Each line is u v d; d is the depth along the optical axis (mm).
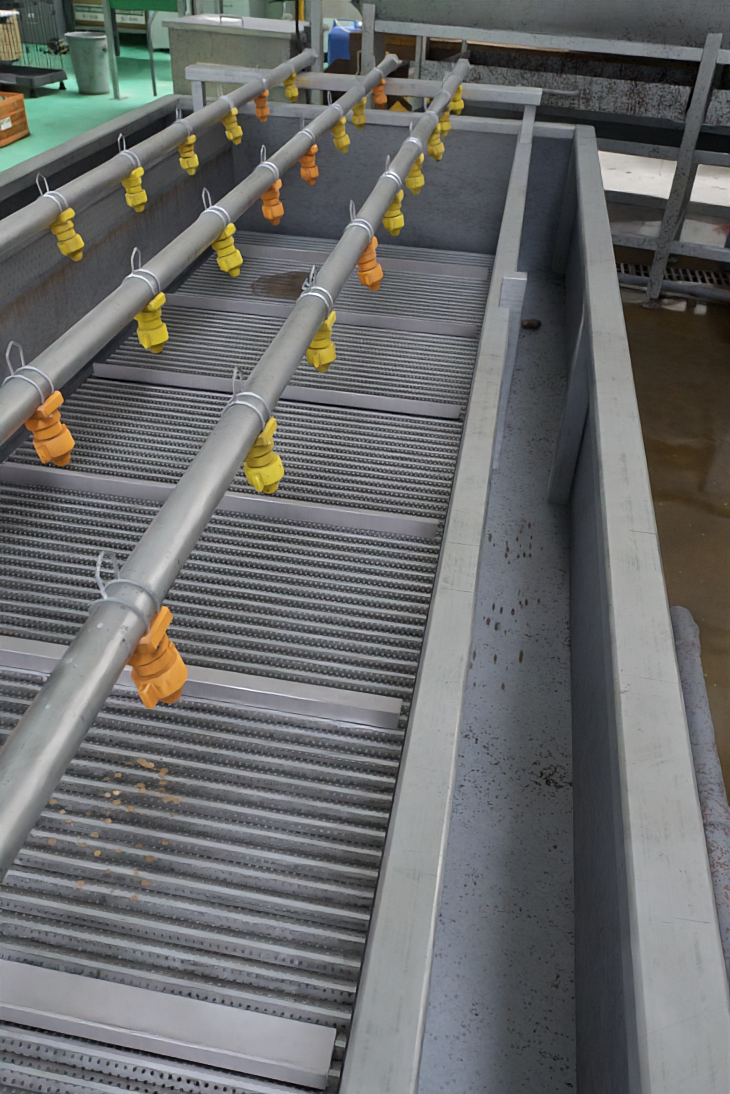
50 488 1490
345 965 840
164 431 1657
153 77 6598
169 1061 767
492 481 1649
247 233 2647
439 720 648
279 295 2243
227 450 651
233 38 4073
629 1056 474
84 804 979
